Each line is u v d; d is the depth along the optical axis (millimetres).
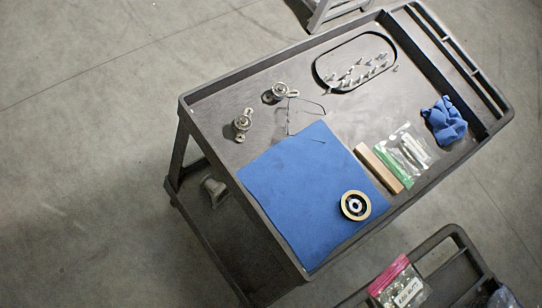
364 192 1556
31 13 2465
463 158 1639
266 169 1509
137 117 2347
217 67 2590
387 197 1570
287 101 1643
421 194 1529
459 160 1667
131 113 2349
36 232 1980
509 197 2689
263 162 1517
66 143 2197
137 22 2600
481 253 2471
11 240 1933
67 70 2366
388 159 1637
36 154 2135
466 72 1841
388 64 1834
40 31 2429
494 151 2814
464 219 2541
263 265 1988
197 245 2140
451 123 1761
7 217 1972
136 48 2523
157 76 2477
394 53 1869
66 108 2274
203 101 1565
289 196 1487
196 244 2141
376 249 2338
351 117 1678
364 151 1609
